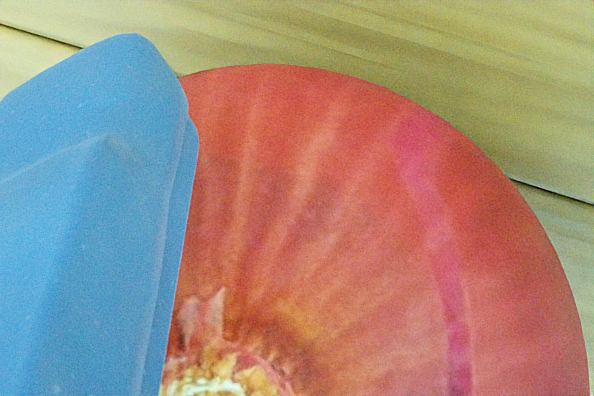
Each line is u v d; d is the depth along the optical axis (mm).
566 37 176
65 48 194
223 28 186
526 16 175
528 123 184
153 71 129
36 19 191
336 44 183
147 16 187
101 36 190
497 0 175
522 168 188
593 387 207
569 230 192
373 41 182
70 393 90
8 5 190
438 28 179
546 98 181
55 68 134
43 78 134
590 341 202
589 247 193
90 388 92
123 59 128
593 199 189
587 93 180
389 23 180
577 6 173
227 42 187
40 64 195
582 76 178
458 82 183
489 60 180
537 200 191
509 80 181
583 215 191
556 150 185
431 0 177
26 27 192
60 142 120
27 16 191
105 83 125
